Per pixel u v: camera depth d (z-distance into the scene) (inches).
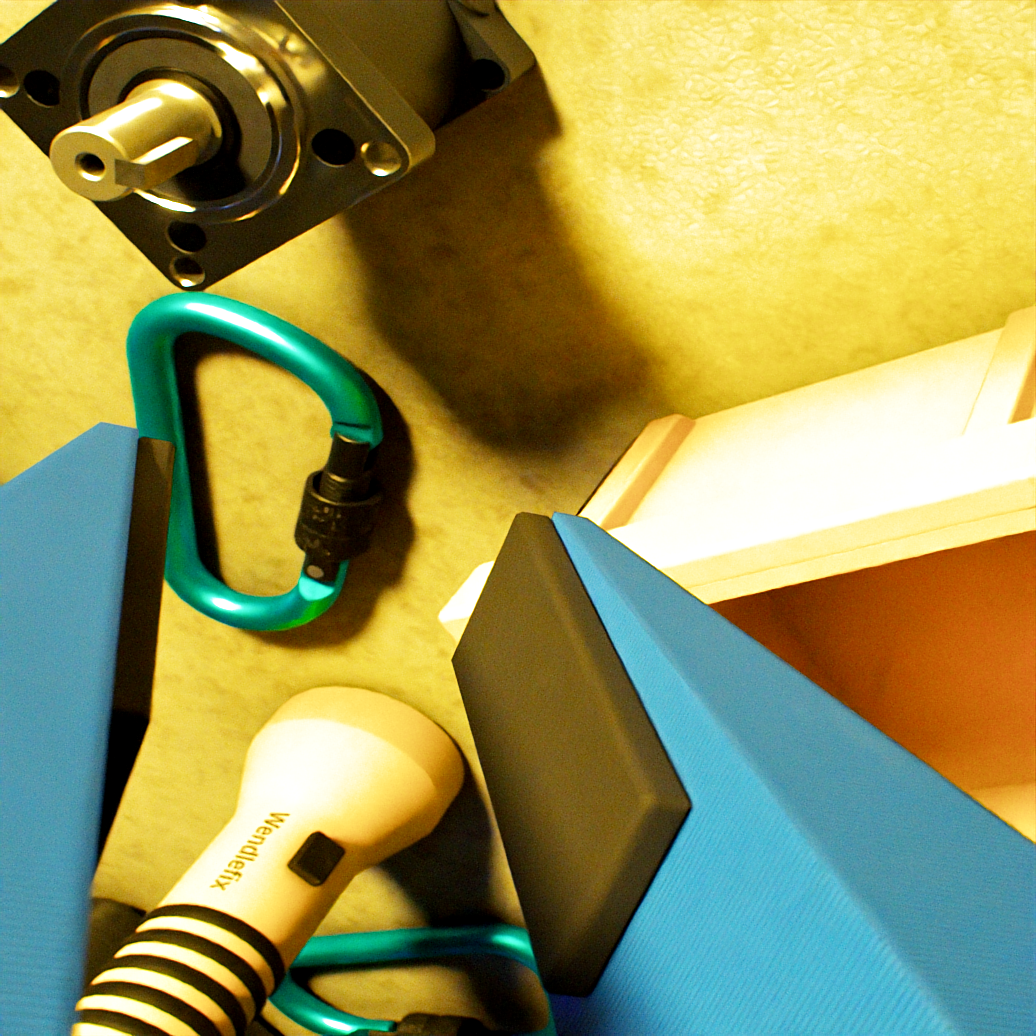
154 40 10.49
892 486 10.07
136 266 15.02
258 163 10.81
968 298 12.61
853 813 2.32
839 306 13.00
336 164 10.73
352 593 16.74
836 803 2.34
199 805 19.81
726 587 10.62
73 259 15.21
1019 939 2.04
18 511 2.69
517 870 2.95
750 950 2.24
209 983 14.49
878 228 12.49
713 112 12.34
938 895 2.11
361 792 16.60
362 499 15.38
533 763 3.04
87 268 15.22
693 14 11.93
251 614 16.69
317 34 10.32
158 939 14.81
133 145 9.96
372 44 10.78
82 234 14.99
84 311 15.56
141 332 14.94
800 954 2.11
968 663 14.52
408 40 11.38
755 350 13.49
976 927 2.05
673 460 13.20
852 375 13.08
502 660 3.41
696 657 2.85
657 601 3.14
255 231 11.26
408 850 19.05
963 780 15.39
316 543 15.49
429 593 16.39
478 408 14.77
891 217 12.40
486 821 18.28
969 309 12.66
